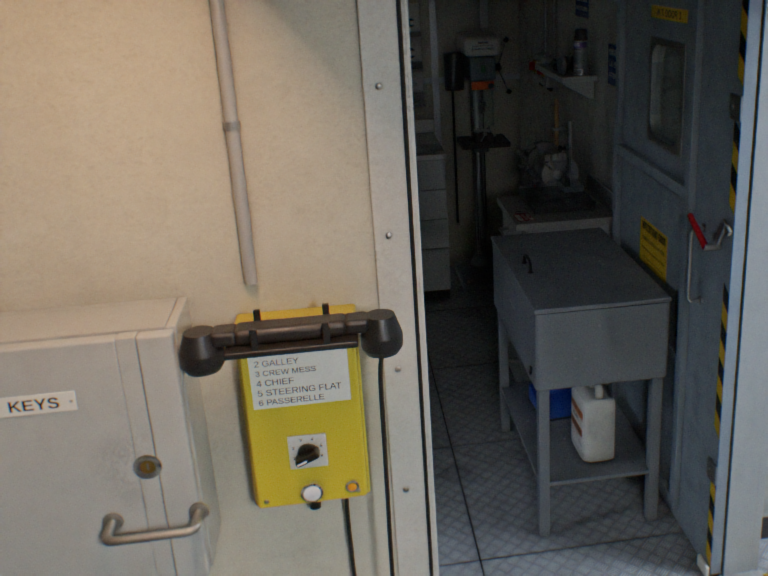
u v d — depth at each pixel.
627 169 3.212
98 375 0.956
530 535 2.961
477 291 5.092
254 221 1.043
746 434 2.580
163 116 0.988
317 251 1.069
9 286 1.019
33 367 0.941
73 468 0.986
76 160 0.987
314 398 1.064
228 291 1.065
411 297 1.102
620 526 2.992
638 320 2.739
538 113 4.791
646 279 2.884
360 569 1.226
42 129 0.970
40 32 0.938
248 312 1.078
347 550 1.213
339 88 1.011
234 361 1.096
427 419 1.162
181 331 1.003
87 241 1.017
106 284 1.037
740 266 2.401
